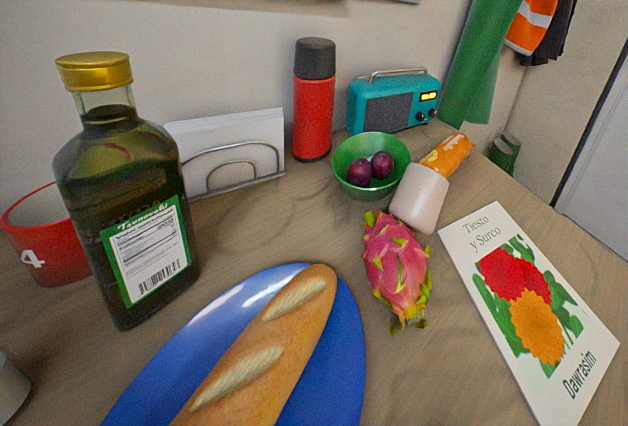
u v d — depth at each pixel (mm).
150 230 202
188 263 240
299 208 357
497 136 1444
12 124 259
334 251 309
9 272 237
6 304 217
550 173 1294
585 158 1152
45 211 242
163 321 224
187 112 361
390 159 426
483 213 405
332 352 219
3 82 247
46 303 222
